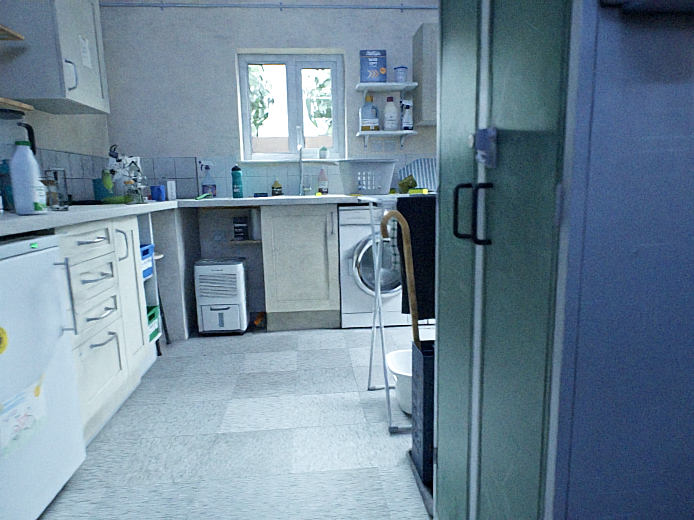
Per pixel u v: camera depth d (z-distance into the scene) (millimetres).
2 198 1800
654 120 562
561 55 575
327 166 3532
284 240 3034
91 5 2501
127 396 2213
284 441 1802
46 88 2169
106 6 3221
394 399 2132
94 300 1778
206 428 1913
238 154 3467
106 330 1872
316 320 3203
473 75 875
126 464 1675
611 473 640
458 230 997
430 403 1466
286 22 3343
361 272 3081
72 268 1622
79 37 2351
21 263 1316
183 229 3085
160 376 2458
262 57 3497
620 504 650
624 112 557
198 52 3324
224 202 2913
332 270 3088
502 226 771
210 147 3440
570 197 570
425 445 1489
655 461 643
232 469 1630
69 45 2246
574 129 556
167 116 3377
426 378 1450
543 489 666
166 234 2914
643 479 647
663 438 638
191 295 3227
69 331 1565
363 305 3153
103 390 1825
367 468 1618
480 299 884
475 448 943
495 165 788
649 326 608
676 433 639
